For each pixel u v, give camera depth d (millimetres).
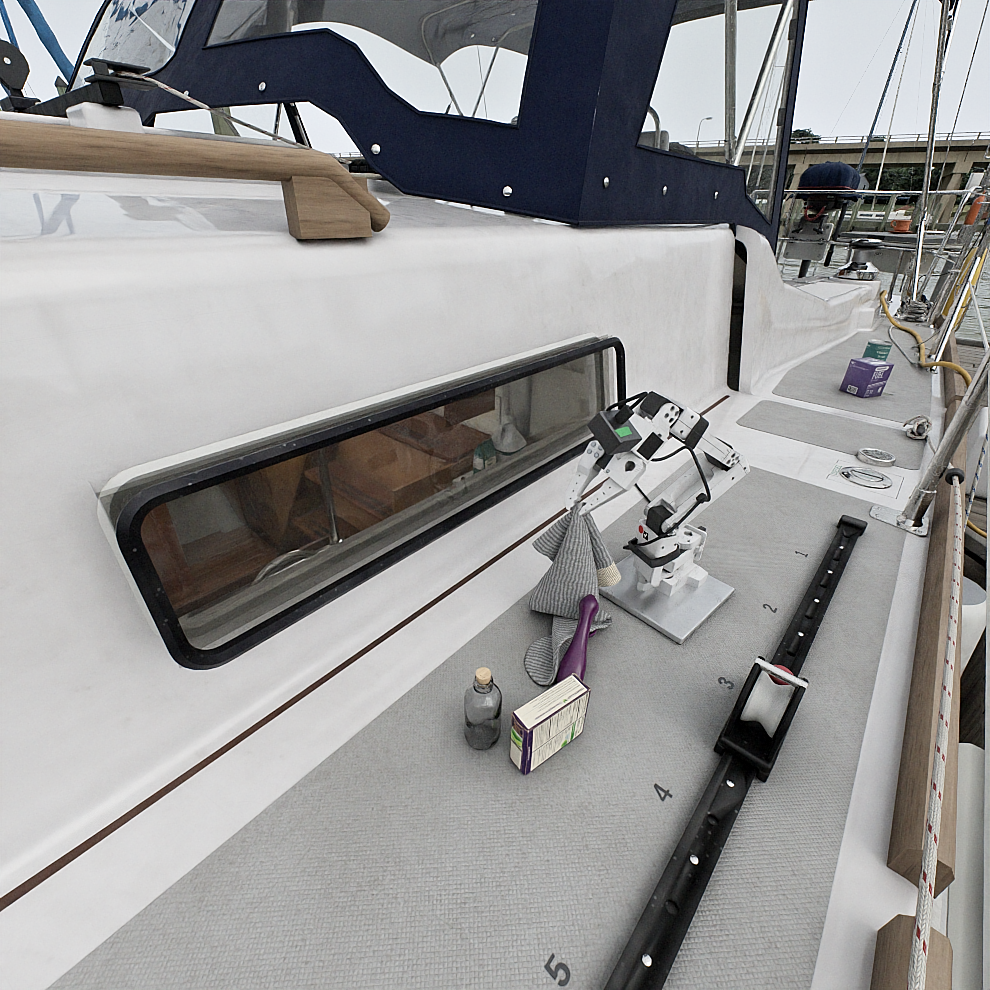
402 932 401
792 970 386
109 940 393
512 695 597
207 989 370
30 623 413
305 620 605
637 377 1152
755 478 1096
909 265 3131
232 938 395
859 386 1589
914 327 2611
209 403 485
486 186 899
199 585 2909
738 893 429
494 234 752
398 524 649
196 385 474
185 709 517
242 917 407
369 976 378
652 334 1172
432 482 2155
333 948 391
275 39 933
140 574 398
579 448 863
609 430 510
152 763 501
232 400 500
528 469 894
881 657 663
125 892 421
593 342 934
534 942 397
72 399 408
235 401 502
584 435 1019
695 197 1208
